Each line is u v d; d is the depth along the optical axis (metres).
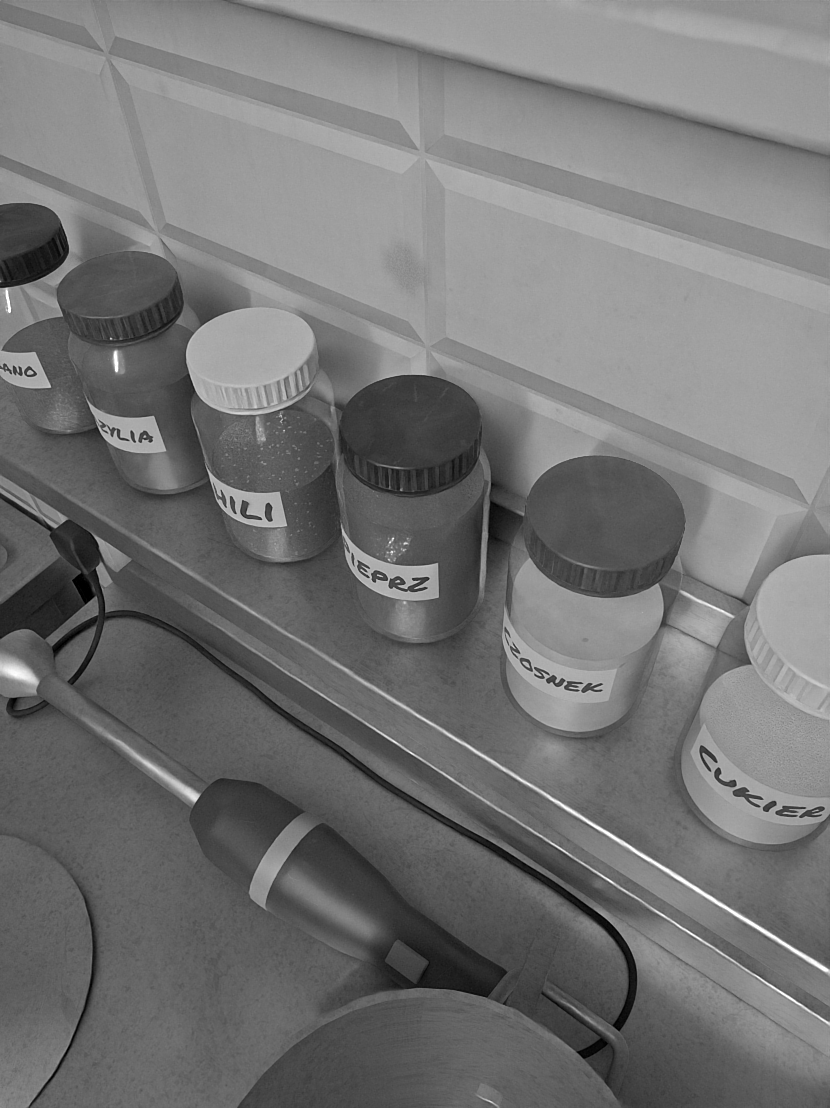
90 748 0.856
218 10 0.381
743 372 0.342
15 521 1.055
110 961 0.729
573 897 0.746
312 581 0.475
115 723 0.804
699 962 0.697
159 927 0.746
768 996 0.661
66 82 0.478
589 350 0.382
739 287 0.320
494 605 0.461
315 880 0.694
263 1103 0.478
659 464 0.401
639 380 0.376
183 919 0.749
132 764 0.844
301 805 0.813
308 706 0.862
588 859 0.713
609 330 0.368
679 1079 0.663
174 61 0.418
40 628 1.055
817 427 0.339
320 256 0.447
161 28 0.409
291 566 0.482
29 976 0.710
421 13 0.297
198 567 0.484
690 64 0.256
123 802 0.819
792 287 0.308
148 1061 0.681
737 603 0.421
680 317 0.343
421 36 0.302
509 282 0.383
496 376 0.427
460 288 0.403
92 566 0.832
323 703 0.830
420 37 0.303
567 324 0.379
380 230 0.410
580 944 0.727
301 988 0.712
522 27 0.279
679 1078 0.664
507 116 0.331
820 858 0.371
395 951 0.670
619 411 0.394
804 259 0.299
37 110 0.512
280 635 0.459
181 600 0.896
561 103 0.315
